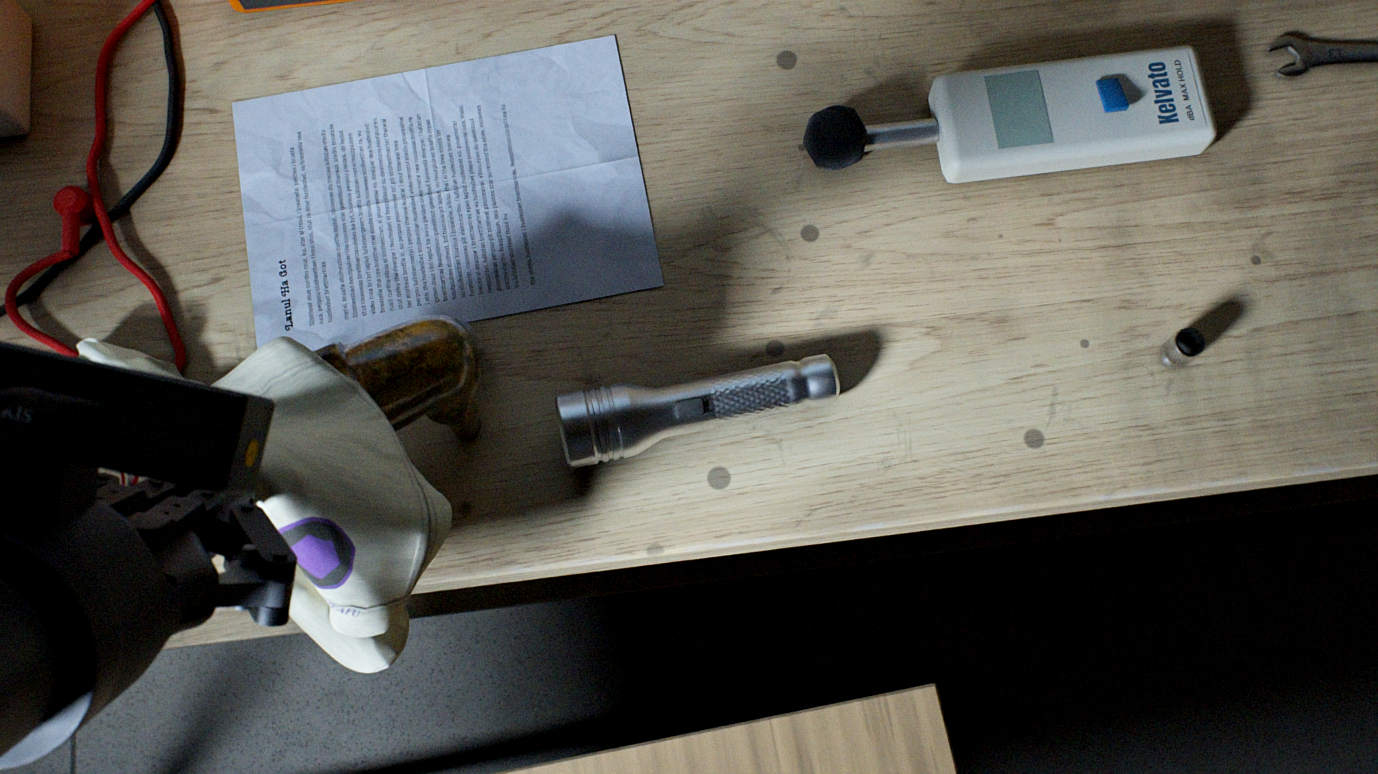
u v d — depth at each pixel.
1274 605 1.591
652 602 1.598
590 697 1.567
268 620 0.428
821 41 0.801
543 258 0.761
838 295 0.754
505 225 0.767
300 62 0.800
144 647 0.378
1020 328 0.748
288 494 0.525
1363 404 0.733
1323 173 0.773
